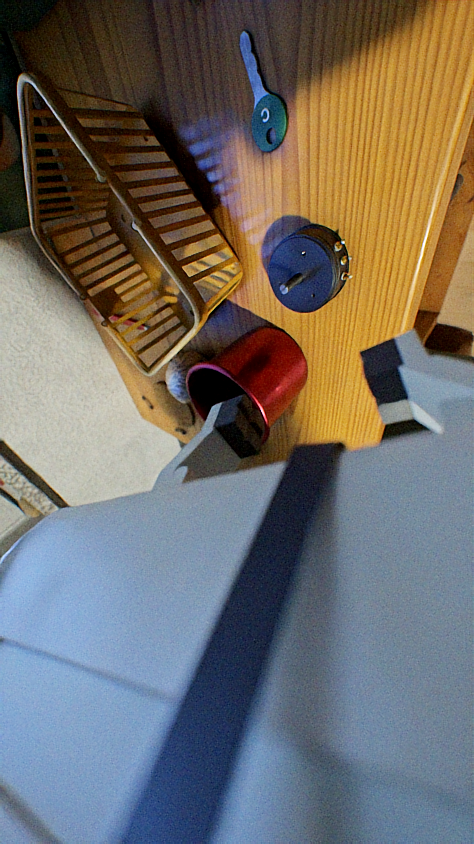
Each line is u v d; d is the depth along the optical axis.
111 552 0.067
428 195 0.144
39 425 0.502
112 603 0.056
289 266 0.194
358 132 0.147
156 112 0.206
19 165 0.286
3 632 0.070
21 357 0.447
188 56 0.173
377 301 0.190
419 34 0.118
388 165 0.147
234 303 0.270
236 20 0.150
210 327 0.313
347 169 0.158
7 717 0.054
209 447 0.100
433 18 0.113
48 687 0.053
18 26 0.214
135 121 0.215
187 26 0.165
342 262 0.180
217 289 0.268
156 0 0.166
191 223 0.205
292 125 0.162
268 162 0.181
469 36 0.111
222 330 0.304
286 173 0.178
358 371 0.231
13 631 0.068
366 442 0.271
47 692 0.053
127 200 0.171
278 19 0.140
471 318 0.758
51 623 0.062
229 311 0.280
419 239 0.157
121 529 0.072
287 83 0.152
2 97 0.257
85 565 0.070
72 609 0.061
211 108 0.182
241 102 0.170
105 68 0.210
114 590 0.058
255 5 0.142
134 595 0.054
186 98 0.188
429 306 0.726
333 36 0.132
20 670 0.061
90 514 0.087
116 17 0.185
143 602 0.051
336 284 0.184
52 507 0.539
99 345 0.536
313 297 0.196
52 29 0.218
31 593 0.075
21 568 0.087
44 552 0.087
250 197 0.201
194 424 0.497
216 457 0.102
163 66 0.185
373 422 0.252
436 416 0.068
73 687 0.050
